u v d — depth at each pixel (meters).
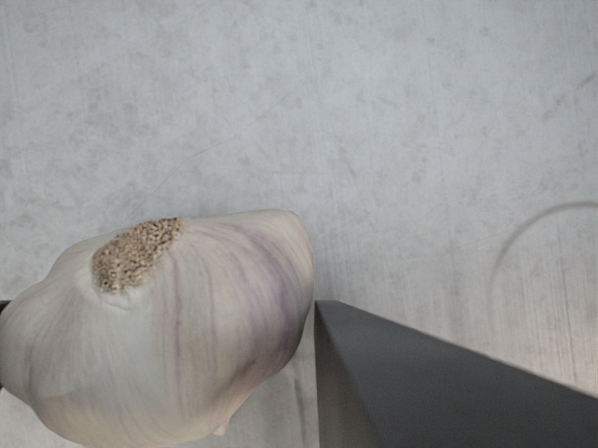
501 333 0.141
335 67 0.137
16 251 0.132
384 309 0.139
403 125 0.138
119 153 0.133
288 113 0.136
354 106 0.137
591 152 0.142
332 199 0.137
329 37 0.137
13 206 0.132
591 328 0.143
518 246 0.141
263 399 0.137
